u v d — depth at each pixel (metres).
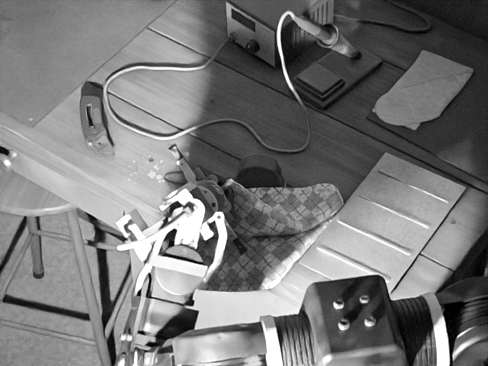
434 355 1.644
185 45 2.438
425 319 1.649
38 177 2.404
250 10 2.350
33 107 2.338
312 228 2.138
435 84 2.348
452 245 2.135
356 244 2.117
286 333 1.638
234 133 2.296
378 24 2.465
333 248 2.113
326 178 2.228
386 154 2.238
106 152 2.261
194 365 1.629
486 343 1.638
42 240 3.327
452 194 2.180
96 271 3.263
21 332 3.152
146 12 2.490
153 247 1.896
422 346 1.641
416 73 2.370
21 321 3.172
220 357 1.617
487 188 2.209
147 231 1.894
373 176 2.207
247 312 2.282
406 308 1.660
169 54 2.422
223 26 2.467
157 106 2.340
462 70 2.371
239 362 1.625
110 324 2.932
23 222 3.365
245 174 2.170
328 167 2.244
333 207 2.148
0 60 2.414
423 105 2.319
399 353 1.608
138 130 2.297
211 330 1.629
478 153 2.253
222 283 2.143
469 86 2.353
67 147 2.281
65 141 2.290
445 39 2.437
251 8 2.353
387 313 1.631
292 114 2.323
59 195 2.399
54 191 2.401
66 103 2.347
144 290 2.429
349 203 2.171
